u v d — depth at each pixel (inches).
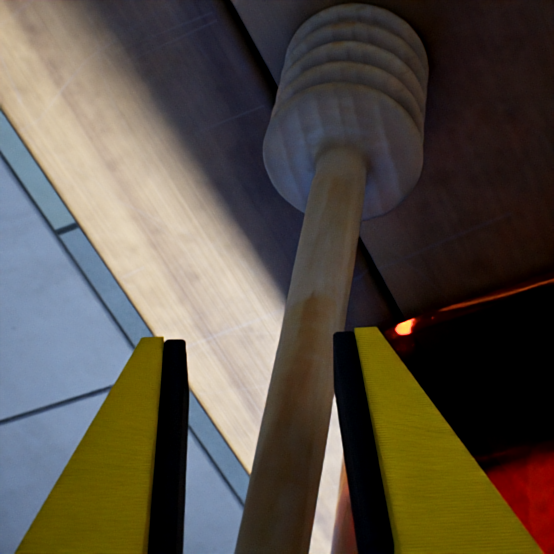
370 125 6.49
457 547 3.53
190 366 8.97
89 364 57.96
